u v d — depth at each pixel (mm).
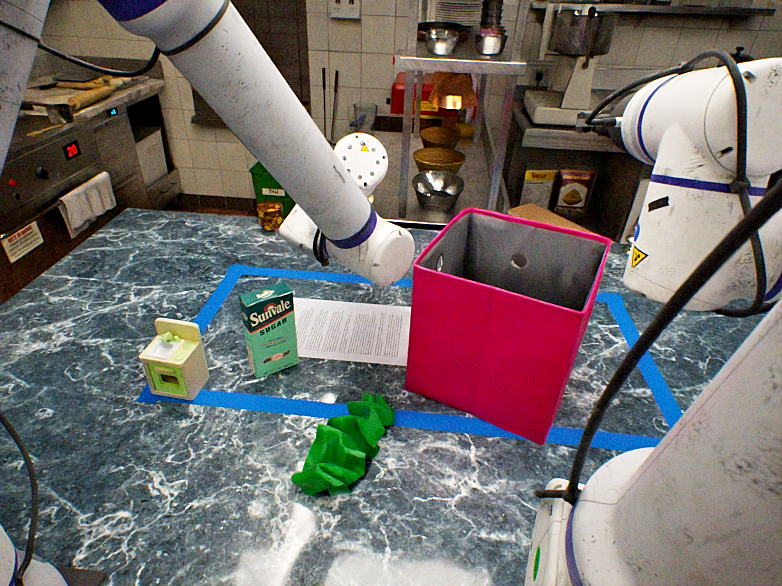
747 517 210
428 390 940
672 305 221
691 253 492
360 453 794
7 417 885
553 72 2818
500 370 834
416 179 1783
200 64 504
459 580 675
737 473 209
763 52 2890
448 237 957
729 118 440
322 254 859
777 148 451
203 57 498
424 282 820
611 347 1099
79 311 1148
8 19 476
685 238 492
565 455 853
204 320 1134
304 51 3134
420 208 1710
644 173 3248
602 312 1209
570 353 758
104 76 3117
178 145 3558
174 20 457
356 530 729
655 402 964
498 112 3212
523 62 1346
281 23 3062
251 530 725
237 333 1099
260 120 567
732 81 437
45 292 1207
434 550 708
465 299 798
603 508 357
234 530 724
